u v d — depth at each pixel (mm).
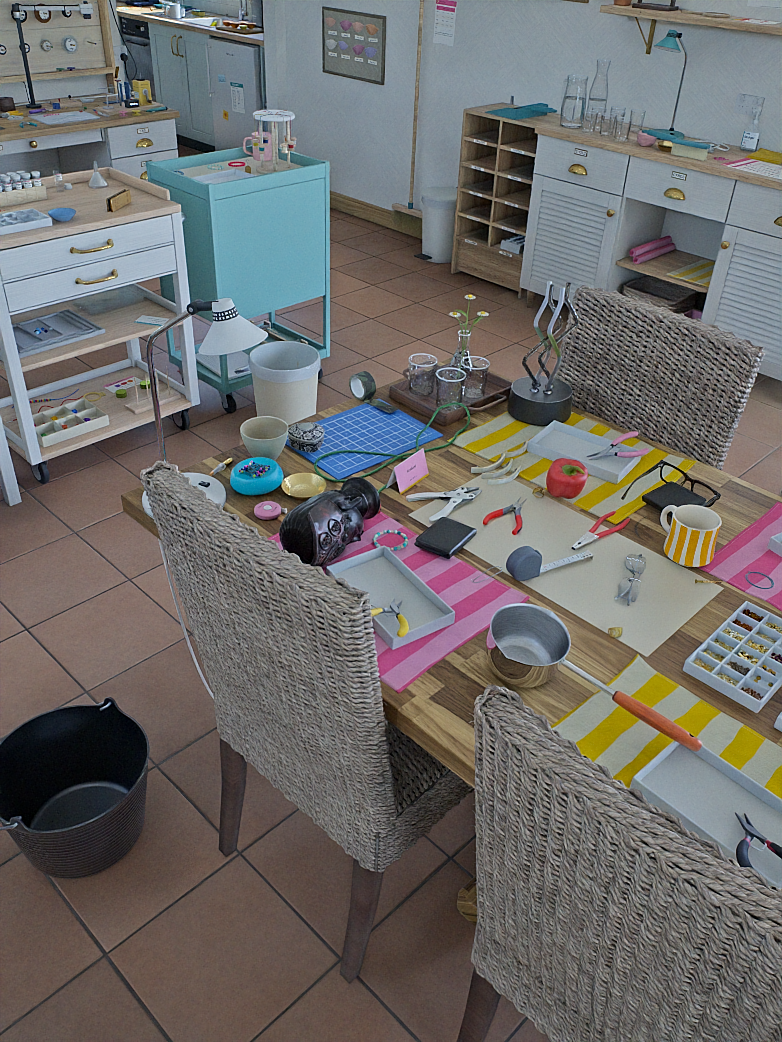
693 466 1912
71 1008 1666
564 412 2022
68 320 3075
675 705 1335
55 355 2872
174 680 2362
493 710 992
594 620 1488
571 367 2138
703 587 1571
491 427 2014
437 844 1986
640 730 1293
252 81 6153
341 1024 1661
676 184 3744
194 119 6850
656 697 1347
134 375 3501
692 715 1319
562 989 1236
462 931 1820
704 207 3697
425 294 4716
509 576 1577
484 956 1370
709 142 3963
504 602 1514
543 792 937
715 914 824
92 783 2074
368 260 5117
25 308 2723
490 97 4733
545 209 4260
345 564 1558
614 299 2028
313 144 5836
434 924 1830
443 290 4774
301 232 3383
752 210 3562
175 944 1774
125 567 2743
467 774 1243
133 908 1833
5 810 1868
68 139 4350
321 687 1268
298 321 4356
